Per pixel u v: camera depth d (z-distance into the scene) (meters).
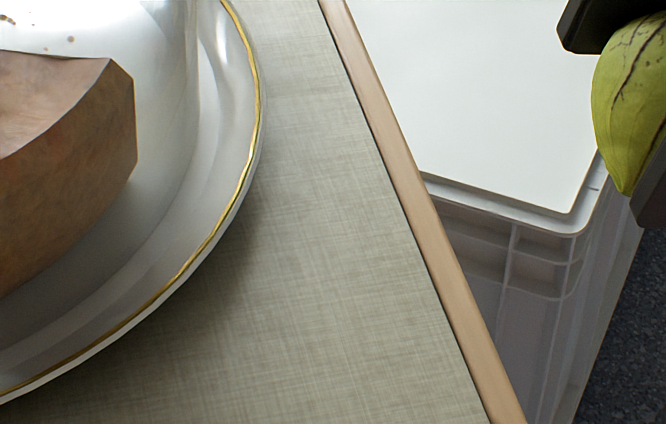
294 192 0.542
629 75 0.345
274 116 0.571
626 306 1.523
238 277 0.509
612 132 0.348
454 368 0.488
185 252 0.499
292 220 0.531
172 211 0.519
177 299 0.500
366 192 0.545
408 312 0.504
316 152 0.558
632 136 0.344
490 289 1.062
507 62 1.118
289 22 0.614
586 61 1.127
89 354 0.460
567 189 1.022
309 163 0.554
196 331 0.490
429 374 0.485
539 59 1.124
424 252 0.526
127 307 0.481
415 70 1.103
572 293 1.081
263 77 0.564
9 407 0.462
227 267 0.512
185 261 0.494
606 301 1.465
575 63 1.124
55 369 0.455
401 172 0.554
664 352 1.482
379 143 0.566
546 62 1.122
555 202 1.012
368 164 0.556
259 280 0.509
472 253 1.046
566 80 1.108
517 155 1.043
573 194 1.019
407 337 0.496
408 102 1.075
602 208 1.099
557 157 1.045
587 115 1.081
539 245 1.019
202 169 0.536
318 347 0.490
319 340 0.492
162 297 0.479
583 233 1.030
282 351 0.487
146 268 0.499
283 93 0.581
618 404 1.429
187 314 0.495
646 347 1.485
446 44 1.128
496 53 1.125
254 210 0.533
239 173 0.527
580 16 0.365
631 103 0.344
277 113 0.572
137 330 0.489
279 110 0.574
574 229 0.994
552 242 1.015
